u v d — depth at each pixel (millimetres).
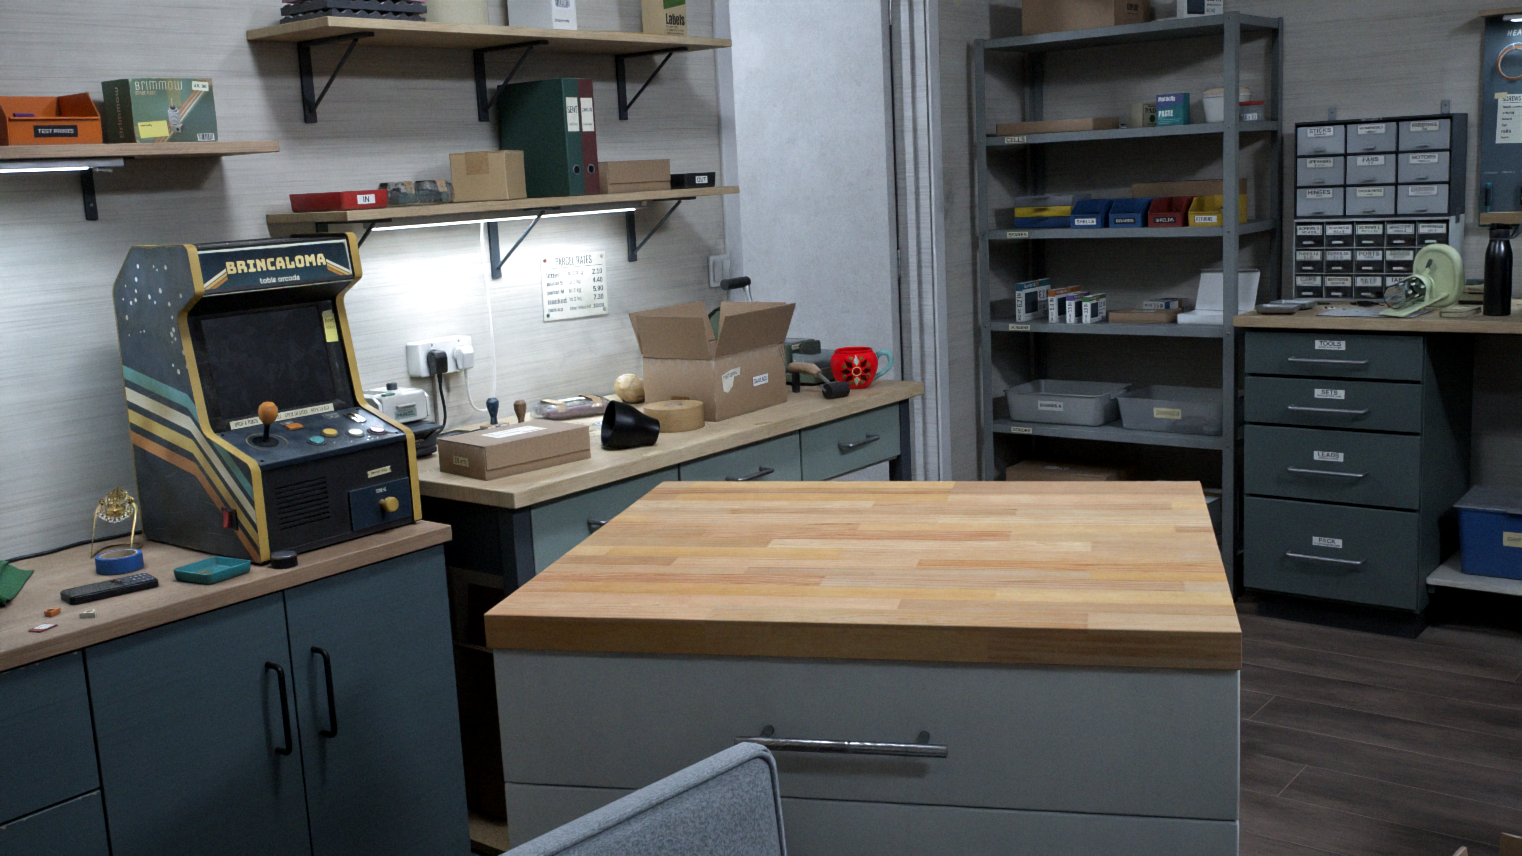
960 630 1422
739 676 1499
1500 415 4274
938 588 1547
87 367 2528
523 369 3318
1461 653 3915
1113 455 5065
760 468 3032
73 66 2474
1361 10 4327
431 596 2506
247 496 2291
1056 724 1430
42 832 2002
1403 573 3964
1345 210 4300
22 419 2447
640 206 3410
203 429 2343
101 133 2359
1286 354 4064
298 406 2499
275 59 2773
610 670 1531
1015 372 5130
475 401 3214
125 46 2543
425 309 3090
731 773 1209
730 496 2036
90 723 2045
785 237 4998
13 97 2369
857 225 4765
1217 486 4718
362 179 2944
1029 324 4724
